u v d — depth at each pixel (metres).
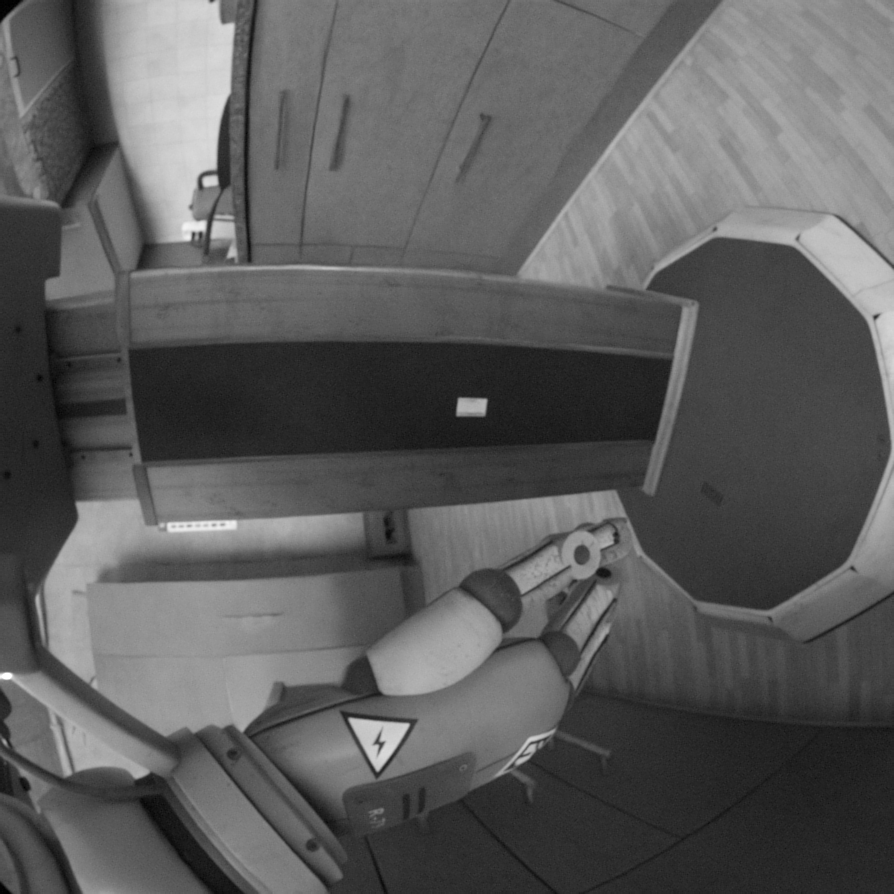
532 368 0.510
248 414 0.425
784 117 0.520
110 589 2.182
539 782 0.552
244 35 0.504
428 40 0.617
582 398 0.548
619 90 0.804
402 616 2.741
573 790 0.504
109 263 1.232
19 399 0.267
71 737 2.117
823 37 0.359
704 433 0.554
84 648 2.097
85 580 2.578
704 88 0.665
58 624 2.383
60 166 0.825
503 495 0.566
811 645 0.581
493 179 1.011
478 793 0.545
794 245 0.387
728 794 0.370
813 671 0.567
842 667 0.512
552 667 0.129
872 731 0.405
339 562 3.292
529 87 0.748
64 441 0.368
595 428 0.573
